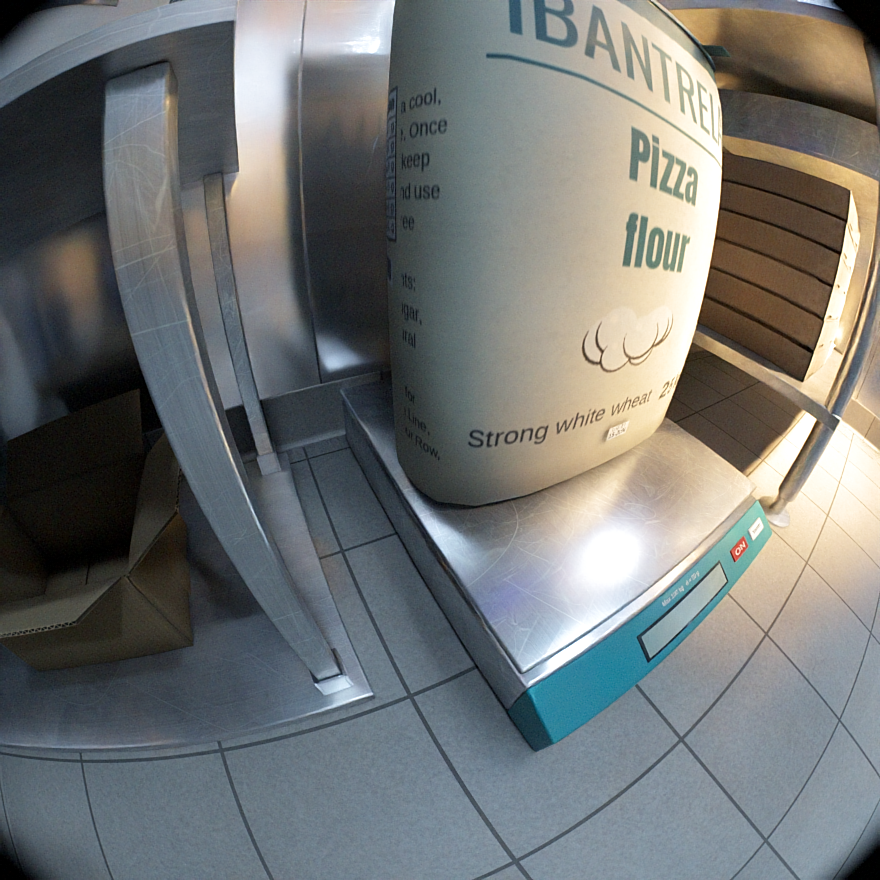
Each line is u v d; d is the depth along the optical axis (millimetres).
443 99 157
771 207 349
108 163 54
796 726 198
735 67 288
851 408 719
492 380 269
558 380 286
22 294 254
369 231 473
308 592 377
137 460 351
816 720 190
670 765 218
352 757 251
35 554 300
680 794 189
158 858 108
